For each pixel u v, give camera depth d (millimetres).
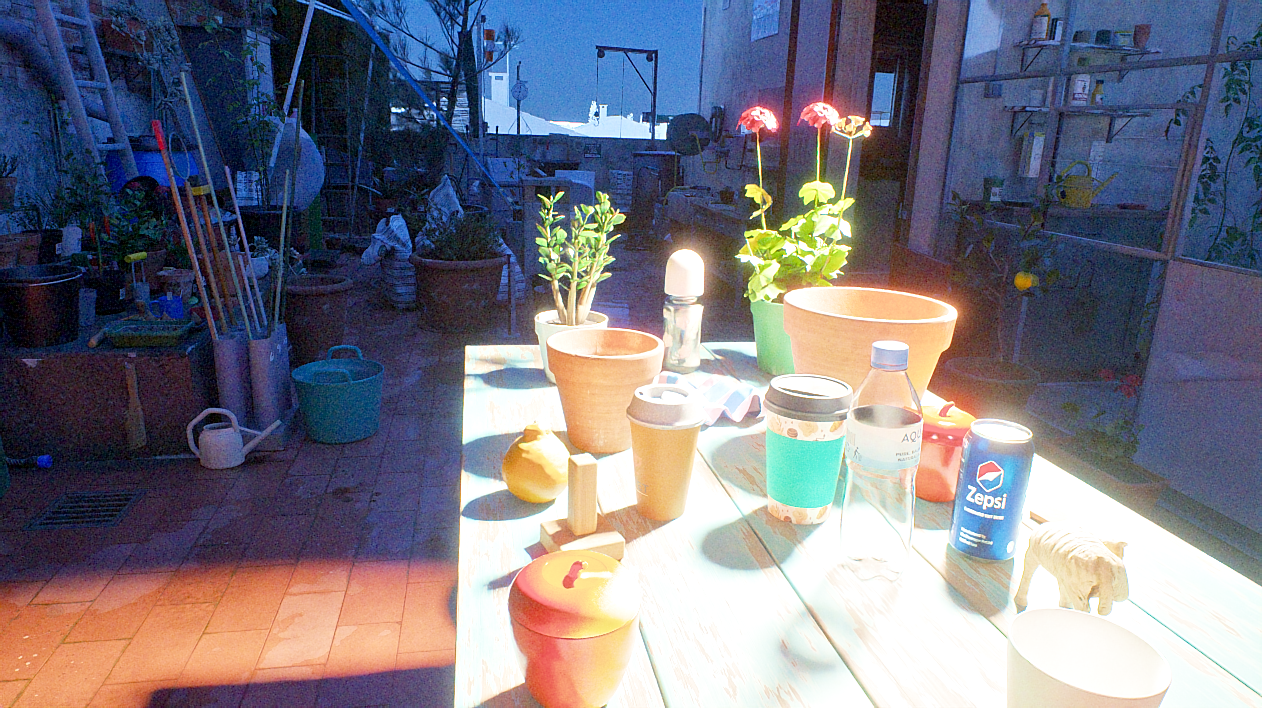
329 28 7769
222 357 2696
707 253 6735
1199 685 566
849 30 4842
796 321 922
